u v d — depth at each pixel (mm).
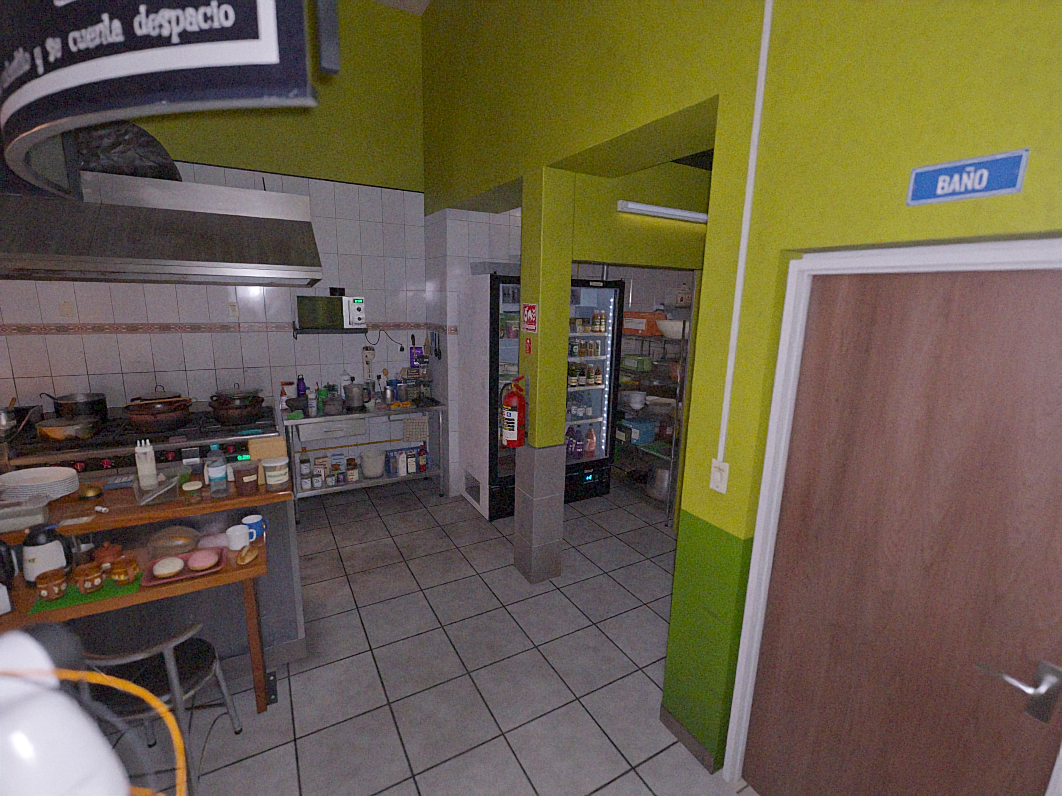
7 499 2038
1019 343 1121
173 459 3321
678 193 3210
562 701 2288
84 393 3486
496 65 3076
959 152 1123
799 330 1549
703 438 1857
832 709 1581
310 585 3139
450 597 3056
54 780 498
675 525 4007
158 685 1674
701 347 1830
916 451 1319
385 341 4584
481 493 4097
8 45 1205
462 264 4203
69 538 1932
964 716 1269
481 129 3340
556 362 2977
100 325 3528
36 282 3314
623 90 2089
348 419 3980
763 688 1807
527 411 3071
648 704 2283
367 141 4189
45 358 3411
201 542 2124
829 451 1526
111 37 1023
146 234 3075
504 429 3015
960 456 1235
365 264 4365
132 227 3079
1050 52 981
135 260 2896
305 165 3991
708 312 1789
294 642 2469
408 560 3467
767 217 1555
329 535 3792
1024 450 1128
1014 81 1032
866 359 1411
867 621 1465
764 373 1611
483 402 3904
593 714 2220
